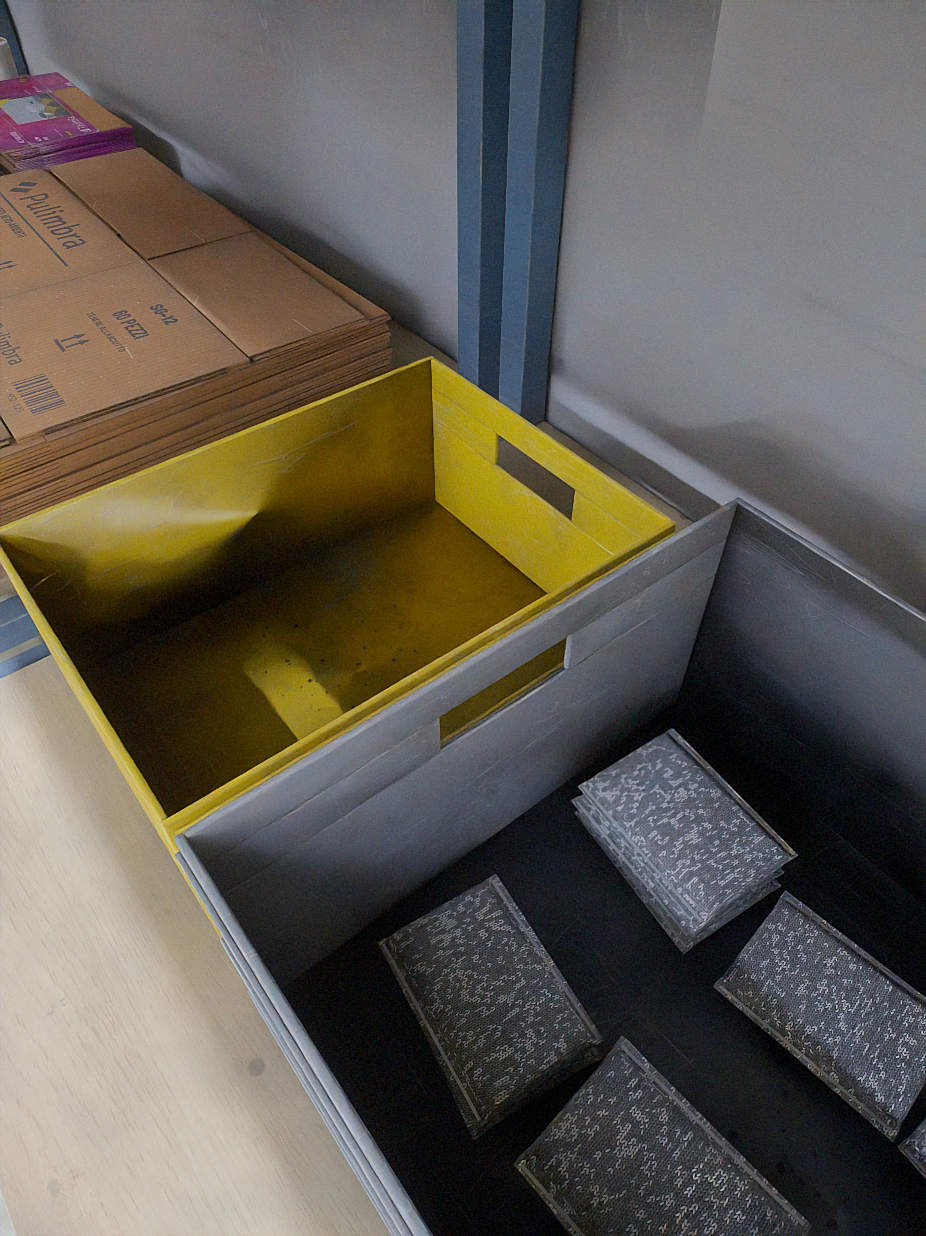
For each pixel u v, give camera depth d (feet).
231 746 2.208
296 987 1.791
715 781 1.930
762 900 1.924
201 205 3.813
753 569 1.849
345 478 2.574
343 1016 1.751
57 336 3.005
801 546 1.712
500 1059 1.573
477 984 1.665
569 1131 1.435
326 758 1.366
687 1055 1.701
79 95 4.949
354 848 1.614
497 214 2.860
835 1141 1.599
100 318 3.095
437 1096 1.650
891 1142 1.598
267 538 2.518
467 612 2.540
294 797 1.374
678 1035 1.727
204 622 2.510
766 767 2.131
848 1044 1.654
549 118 2.450
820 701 1.872
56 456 2.665
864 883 1.953
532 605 1.809
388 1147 1.591
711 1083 1.667
